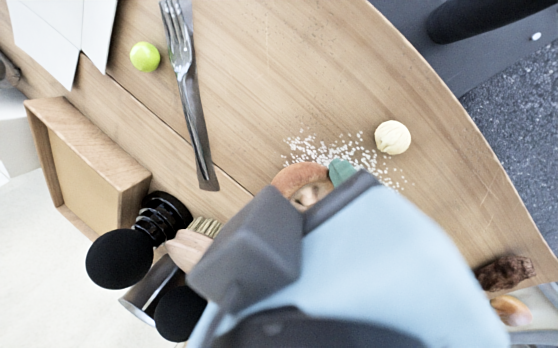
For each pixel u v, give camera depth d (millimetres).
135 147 226
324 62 128
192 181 226
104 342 321
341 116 143
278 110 155
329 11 111
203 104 170
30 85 231
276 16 120
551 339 397
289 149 170
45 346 265
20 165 272
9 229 327
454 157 132
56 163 255
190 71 157
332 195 71
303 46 126
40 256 339
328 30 117
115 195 238
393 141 119
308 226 66
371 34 111
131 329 369
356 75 126
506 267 146
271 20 122
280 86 144
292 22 120
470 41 527
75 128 205
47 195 414
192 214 261
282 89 145
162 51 154
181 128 191
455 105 116
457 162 133
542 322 392
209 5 126
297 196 148
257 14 122
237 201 222
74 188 275
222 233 60
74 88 206
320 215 66
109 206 261
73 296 334
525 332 427
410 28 570
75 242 402
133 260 183
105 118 216
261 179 195
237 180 205
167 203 239
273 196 65
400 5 543
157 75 167
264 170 189
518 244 148
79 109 223
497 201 137
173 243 204
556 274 150
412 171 148
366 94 130
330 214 61
